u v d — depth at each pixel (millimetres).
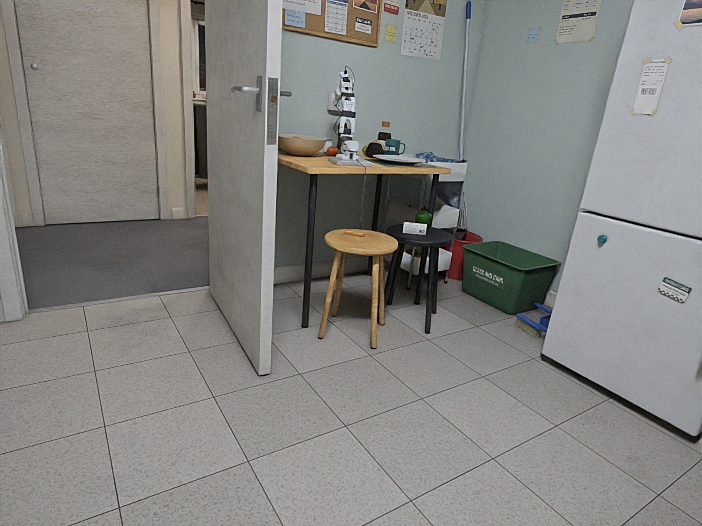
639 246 1562
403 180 2805
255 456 1289
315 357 1825
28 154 2969
